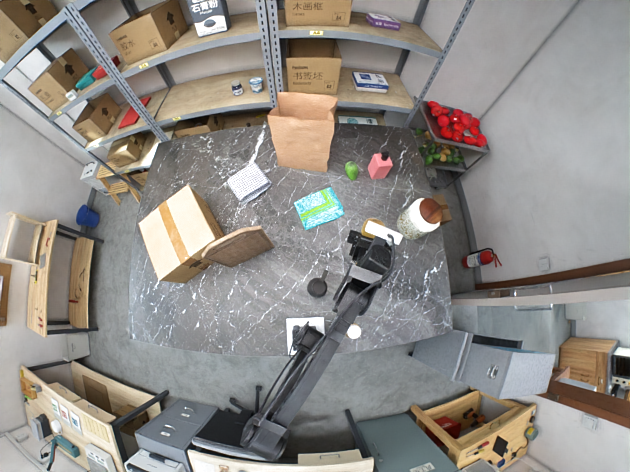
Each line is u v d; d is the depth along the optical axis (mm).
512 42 614
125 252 1778
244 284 868
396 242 464
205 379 1492
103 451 502
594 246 510
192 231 720
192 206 748
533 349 1520
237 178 929
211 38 624
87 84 601
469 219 1888
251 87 1035
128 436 989
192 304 834
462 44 807
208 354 1562
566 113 559
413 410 1381
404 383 1521
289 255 907
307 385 351
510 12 432
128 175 2044
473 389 1399
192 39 638
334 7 552
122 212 1904
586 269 558
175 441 798
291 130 752
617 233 355
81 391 1079
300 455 855
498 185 1418
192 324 809
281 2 697
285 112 838
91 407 680
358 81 1055
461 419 1225
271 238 926
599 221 471
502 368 630
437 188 2016
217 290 856
